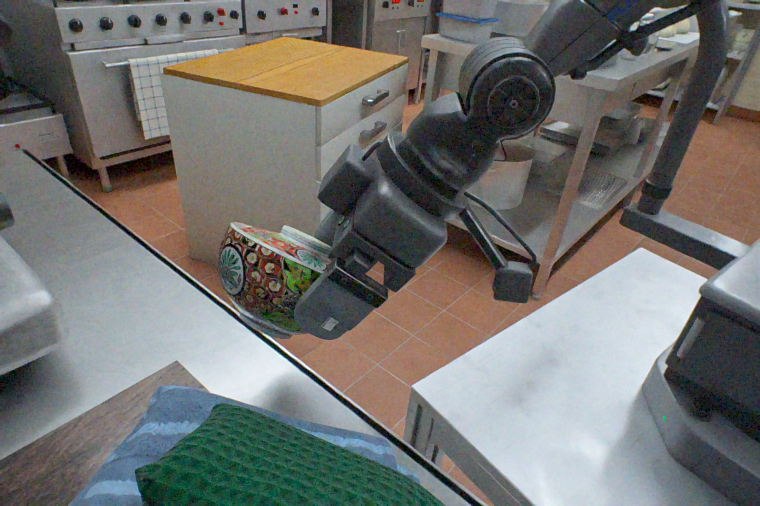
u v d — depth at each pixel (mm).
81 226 594
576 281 2156
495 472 486
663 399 534
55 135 2318
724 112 4629
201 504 235
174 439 319
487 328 1852
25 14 2198
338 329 330
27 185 668
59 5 2037
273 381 416
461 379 577
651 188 570
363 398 1533
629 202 2754
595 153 2948
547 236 2067
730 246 535
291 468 266
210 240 1985
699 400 499
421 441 581
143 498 237
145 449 310
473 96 270
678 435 500
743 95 4516
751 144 3967
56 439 355
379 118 1953
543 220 2184
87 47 2116
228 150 1718
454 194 315
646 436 529
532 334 653
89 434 360
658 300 738
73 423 367
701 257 545
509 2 1872
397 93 2064
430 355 1711
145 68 2260
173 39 2355
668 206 2870
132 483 293
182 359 429
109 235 582
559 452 504
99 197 2462
